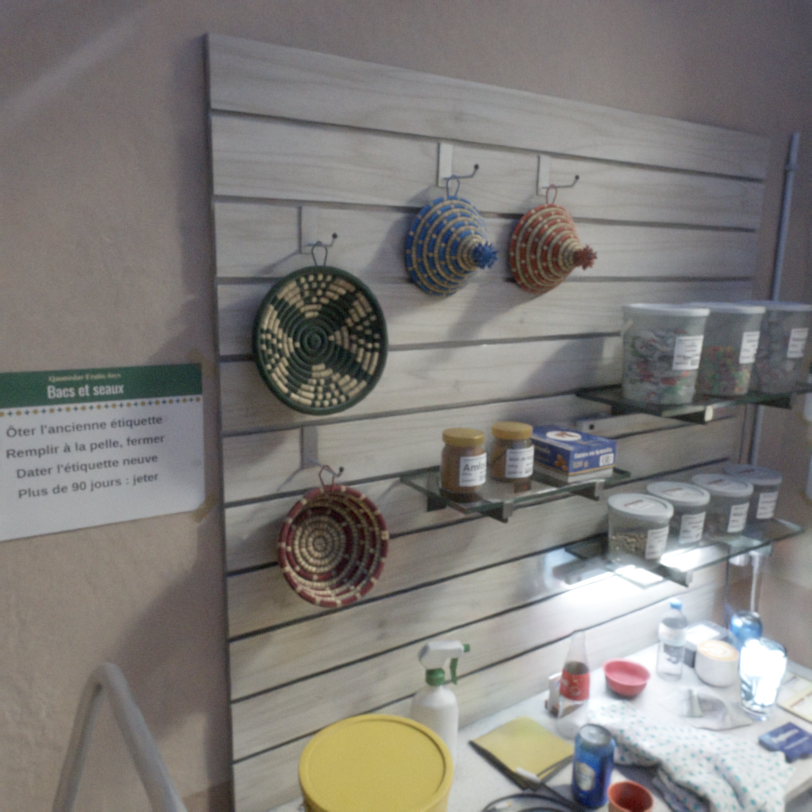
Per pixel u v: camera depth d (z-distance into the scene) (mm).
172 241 941
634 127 1338
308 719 1185
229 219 956
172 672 1056
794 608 1899
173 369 970
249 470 1041
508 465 1144
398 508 1204
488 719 1420
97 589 973
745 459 1805
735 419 1708
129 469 963
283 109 967
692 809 1180
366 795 964
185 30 900
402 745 1063
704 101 1461
